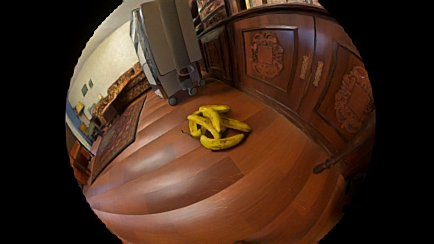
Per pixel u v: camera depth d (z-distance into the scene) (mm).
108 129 782
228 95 606
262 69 350
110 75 873
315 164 188
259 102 503
